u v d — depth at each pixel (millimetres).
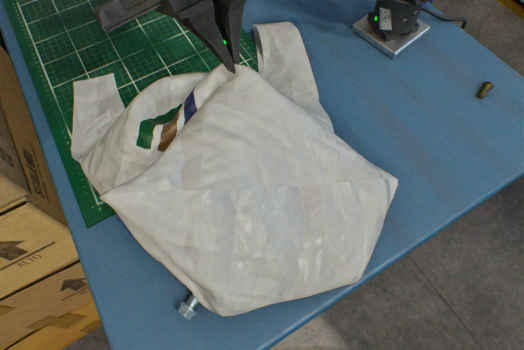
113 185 338
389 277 973
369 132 435
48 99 467
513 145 422
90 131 438
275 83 468
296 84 468
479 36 1396
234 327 335
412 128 436
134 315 342
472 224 1038
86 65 494
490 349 886
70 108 459
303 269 306
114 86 470
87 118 448
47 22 538
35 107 465
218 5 298
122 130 328
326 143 335
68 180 413
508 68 478
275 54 482
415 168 410
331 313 934
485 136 428
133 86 474
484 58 487
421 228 376
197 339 331
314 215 316
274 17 536
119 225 386
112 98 462
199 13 262
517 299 939
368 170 346
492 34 1400
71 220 390
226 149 294
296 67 478
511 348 886
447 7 1479
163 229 268
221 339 331
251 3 552
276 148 315
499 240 1014
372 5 544
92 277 360
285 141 319
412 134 432
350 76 478
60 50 509
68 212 394
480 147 421
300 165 321
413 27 488
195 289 323
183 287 354
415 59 489
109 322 340
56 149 434
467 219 1046
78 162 421
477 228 1032
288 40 487
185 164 277
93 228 385
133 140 319
